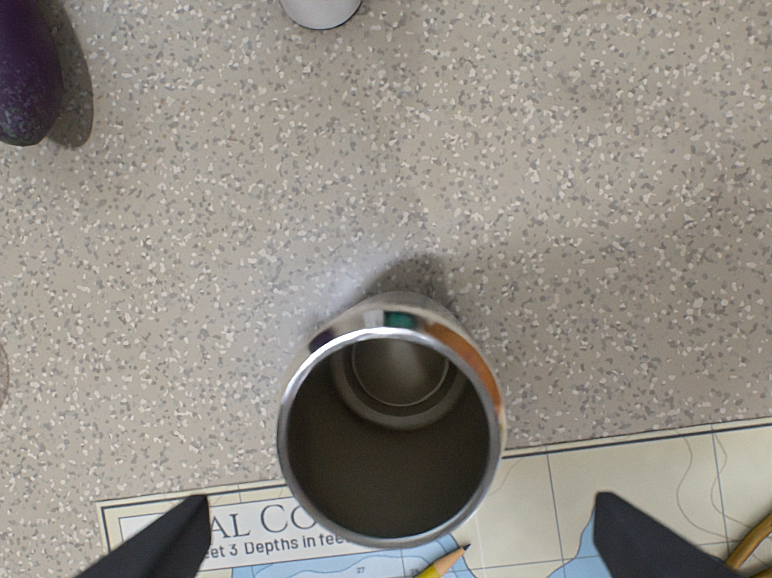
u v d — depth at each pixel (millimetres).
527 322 249
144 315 264
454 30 246
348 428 226
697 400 245
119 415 267
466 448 188
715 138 239
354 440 218
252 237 258
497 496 254
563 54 243
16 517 274
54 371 269
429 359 245
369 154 252
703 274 242
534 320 249
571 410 250
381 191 252
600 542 110
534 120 245
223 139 257
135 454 268
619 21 240
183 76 257
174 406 265
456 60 246
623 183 243
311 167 254
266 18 252
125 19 258
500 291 250
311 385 205
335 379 250
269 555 264
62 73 261
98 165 262
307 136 253
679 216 242
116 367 266
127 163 261
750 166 239
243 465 263
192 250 260
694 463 246
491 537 255
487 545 255
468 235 250
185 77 257
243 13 253
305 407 190
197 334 262
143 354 265
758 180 239
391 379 246
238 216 258
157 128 259
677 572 85
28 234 267
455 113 248
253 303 259
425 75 248
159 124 259
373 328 140
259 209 257
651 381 246
